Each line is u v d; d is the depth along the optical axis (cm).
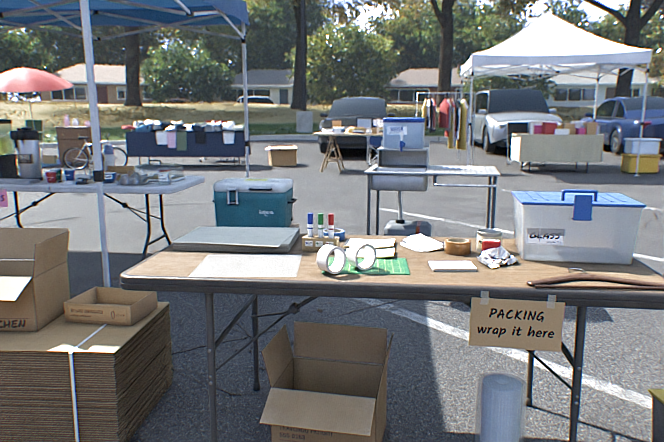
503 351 318.6
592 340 334.6
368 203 417.1
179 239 236.7
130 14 595.9
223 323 359.7
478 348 322.4
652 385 281.3
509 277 195.4
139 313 250.4
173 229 640.7
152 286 196.0
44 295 243.8
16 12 452.1
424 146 456.3
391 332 345.0
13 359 222.2
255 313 266.6
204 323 359.8
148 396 251.8
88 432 225.6
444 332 345.2
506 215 724.7
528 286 185.6
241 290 192.8
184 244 231.5
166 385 273.4
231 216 428.2
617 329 351.4
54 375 222.3
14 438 228.2
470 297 184.6
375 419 212.4
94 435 225.5
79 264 497.2
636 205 205.6
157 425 244.8
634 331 348.5
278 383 228.0
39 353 221.3
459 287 184.9
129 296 267.7
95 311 246.2
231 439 234.1
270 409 211.8
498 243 213.3
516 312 183.7
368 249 206.3
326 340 244.0
